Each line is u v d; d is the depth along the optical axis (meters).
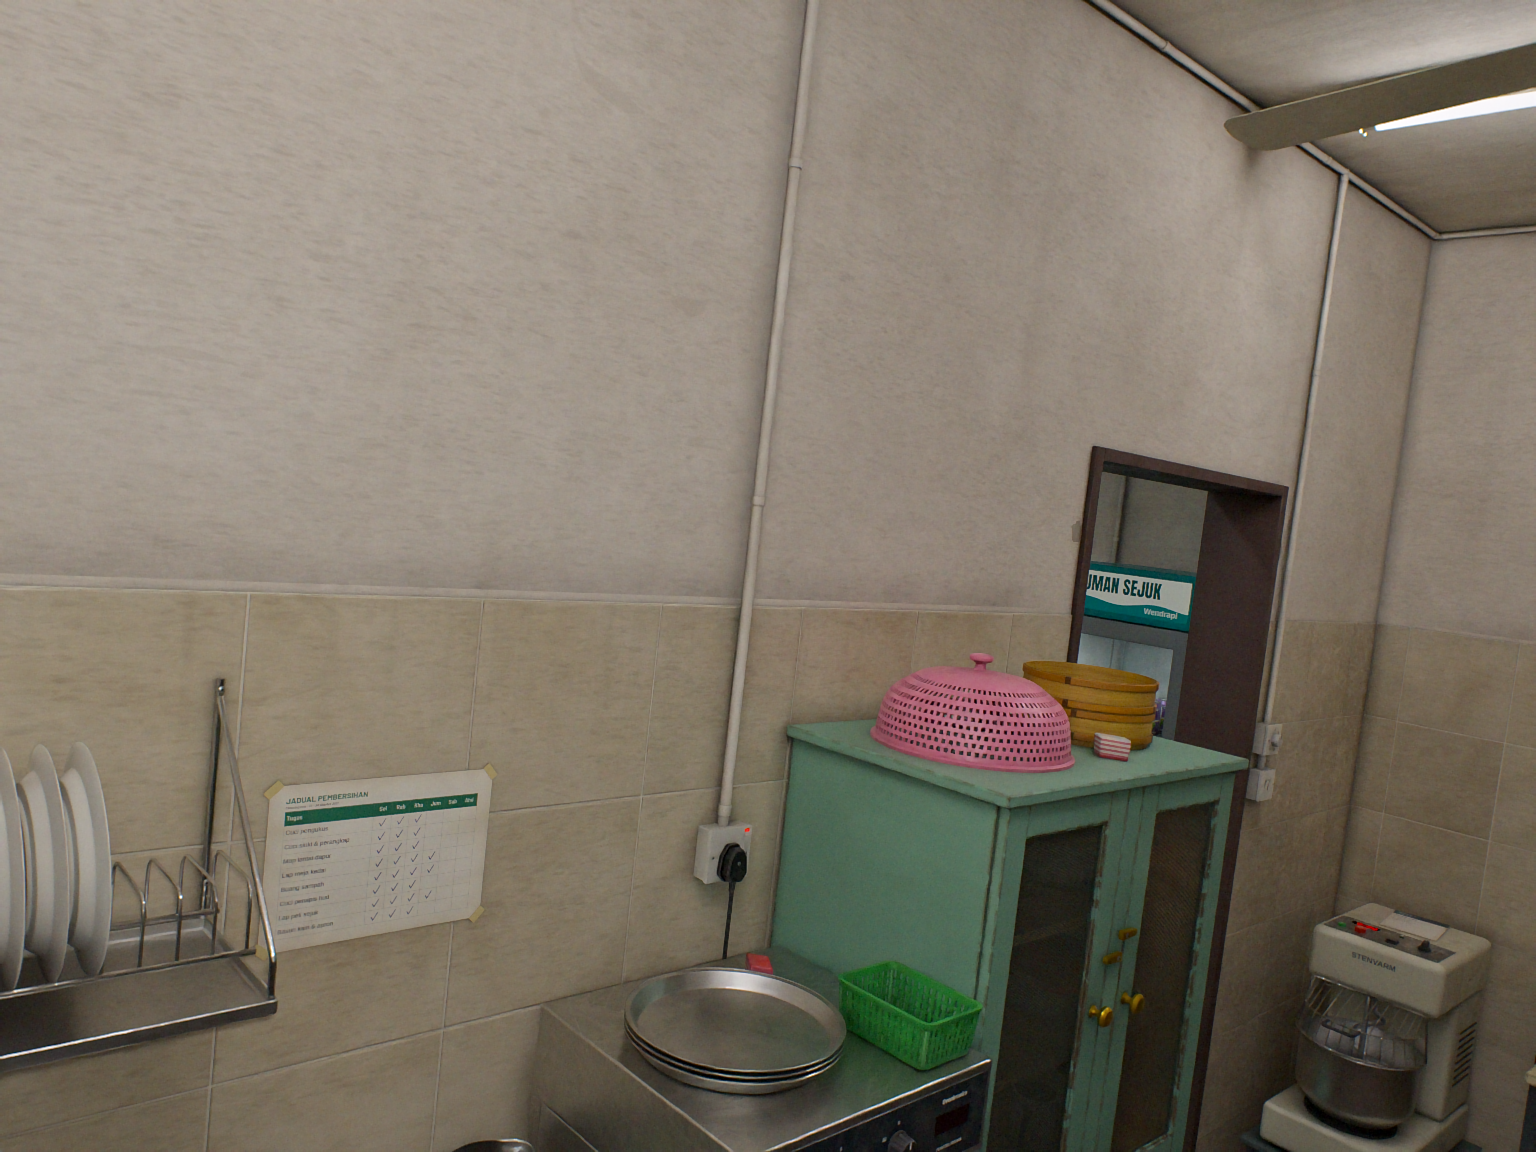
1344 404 3.297
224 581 1.307
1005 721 1.757
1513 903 3.355
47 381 1.168
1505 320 3.430
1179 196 2.565
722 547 1.798
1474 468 3.477
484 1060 1.615
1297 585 3.237
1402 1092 3.025
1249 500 3.142
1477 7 2.132
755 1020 1.568
